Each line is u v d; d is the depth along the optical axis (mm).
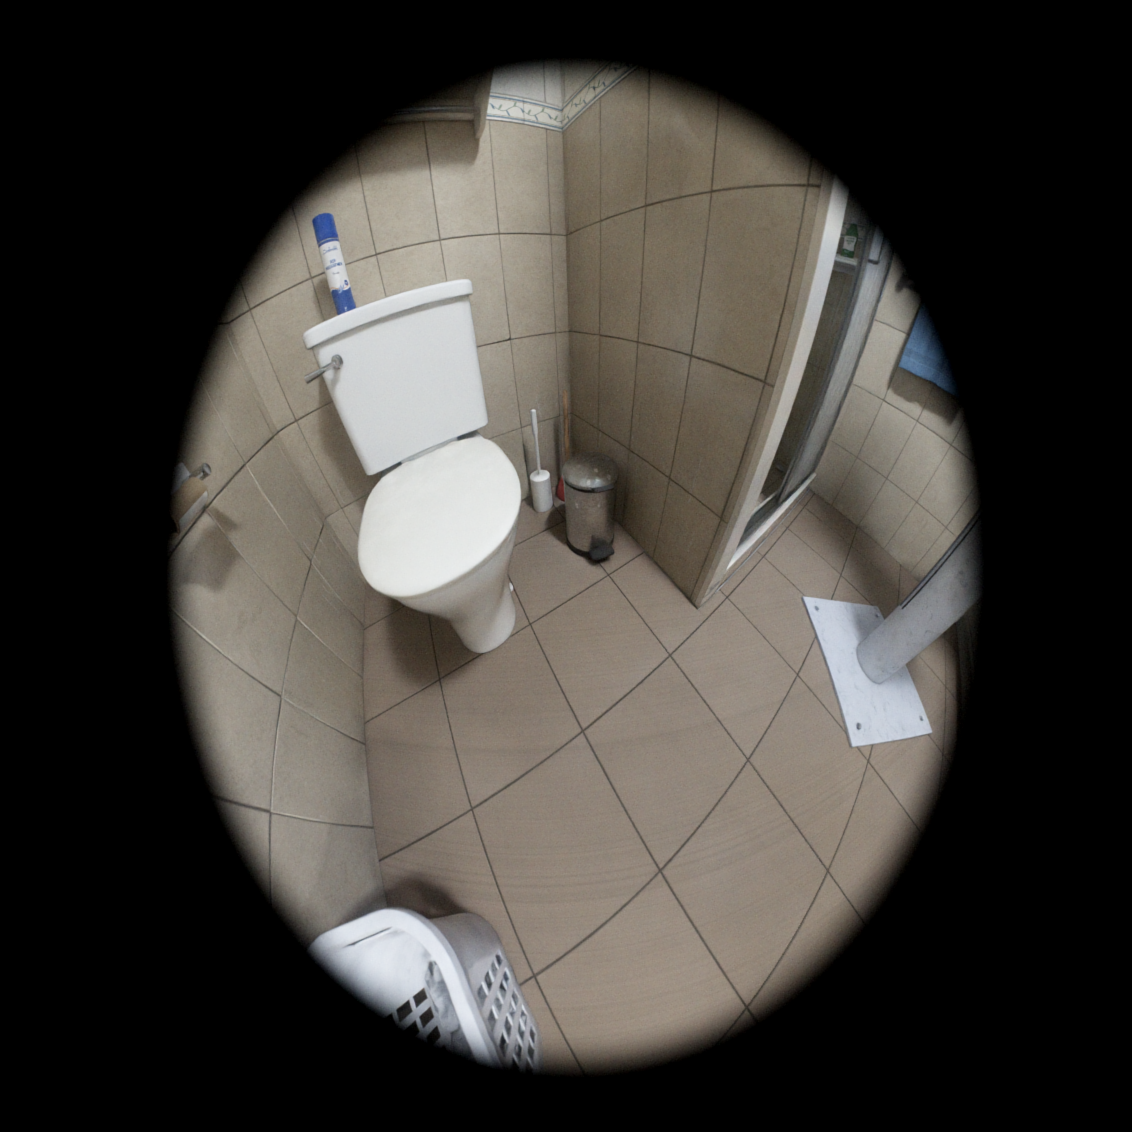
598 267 630
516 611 837
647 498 867
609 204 488
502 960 291
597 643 760
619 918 361
